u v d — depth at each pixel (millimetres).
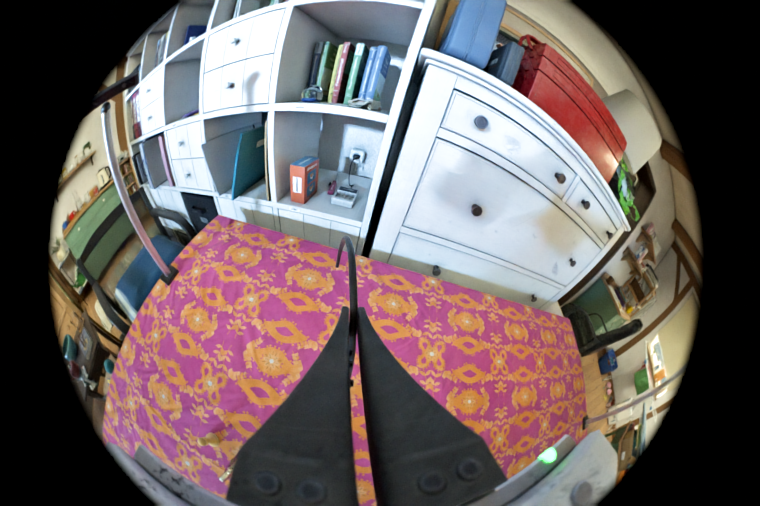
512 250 536
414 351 402
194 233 753
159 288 296
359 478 189
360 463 214
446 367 386
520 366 408
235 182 516
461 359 406
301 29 211
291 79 346
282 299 412
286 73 310
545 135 259
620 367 842
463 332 461
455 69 217
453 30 145
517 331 497
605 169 221
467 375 378
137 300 379
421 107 304
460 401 330
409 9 144
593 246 418
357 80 441
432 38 365
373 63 380
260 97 331
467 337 452
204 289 357
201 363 248
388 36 334
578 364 425
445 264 634
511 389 356
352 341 88
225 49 167
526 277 613
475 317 503
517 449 226
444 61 206
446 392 343
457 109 292
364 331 68
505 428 277
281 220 670
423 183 441
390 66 506
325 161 893
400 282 531
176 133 352
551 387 357
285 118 437
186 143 401
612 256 826
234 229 515
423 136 353
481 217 478
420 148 375
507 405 323
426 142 362
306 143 656
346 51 336
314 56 344
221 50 164
